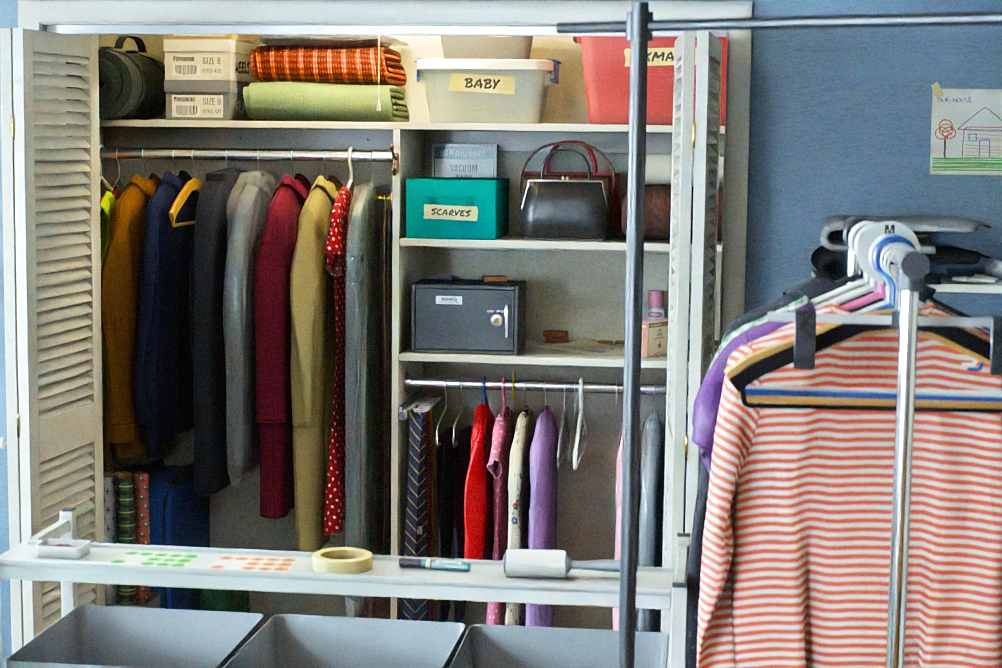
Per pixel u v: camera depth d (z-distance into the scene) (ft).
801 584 8.742
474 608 18.145
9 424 14.452
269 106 16.629
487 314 16.381
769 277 14.795
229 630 11.177
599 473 17.826
